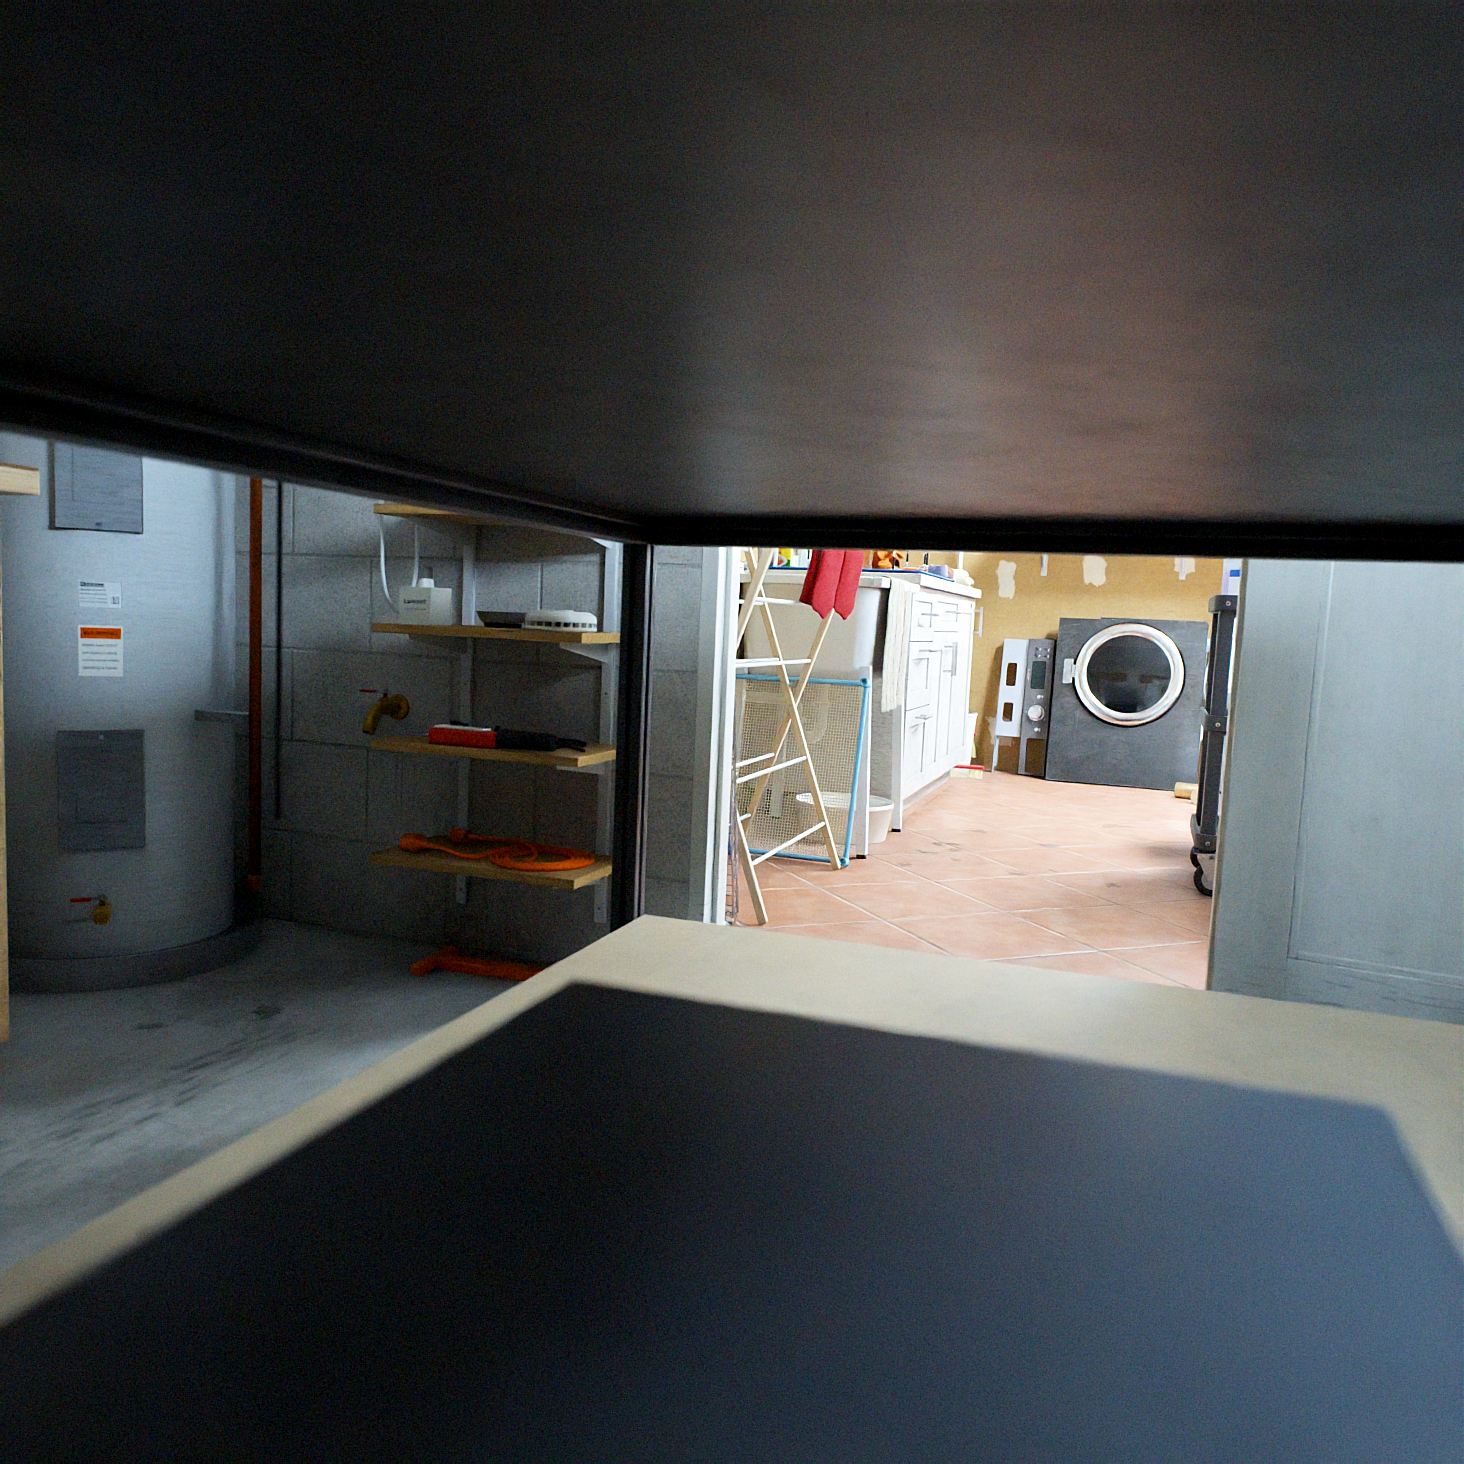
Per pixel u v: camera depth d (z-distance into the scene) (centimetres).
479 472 130.1
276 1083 173.2
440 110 35.6
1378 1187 42.5
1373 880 178.6
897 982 158.9
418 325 63.0
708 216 43.9
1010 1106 48.3
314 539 250.4
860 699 352.4
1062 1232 38.3
